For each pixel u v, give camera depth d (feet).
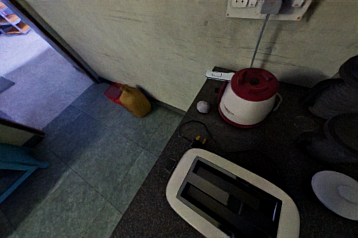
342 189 1.090
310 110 1.662
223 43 2.020
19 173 4.570
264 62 1.948
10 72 8.534
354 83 1.189
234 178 0.951
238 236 0.828
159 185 1.582
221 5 1.650
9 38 10.986
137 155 4.620
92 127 5.527
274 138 1.636
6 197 4.660
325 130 1.203
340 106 1.387
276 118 1.754
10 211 4.416
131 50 3.384
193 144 1.600
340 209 1.072
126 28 2.821
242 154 1.604
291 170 1.453
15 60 9.184
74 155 5.016
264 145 1.615
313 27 1.434
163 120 5.147
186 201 0.930
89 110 6.025
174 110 5.181
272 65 1.928
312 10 1.346
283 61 1.817
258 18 1.496
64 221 4.009
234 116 1.594
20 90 7.502
